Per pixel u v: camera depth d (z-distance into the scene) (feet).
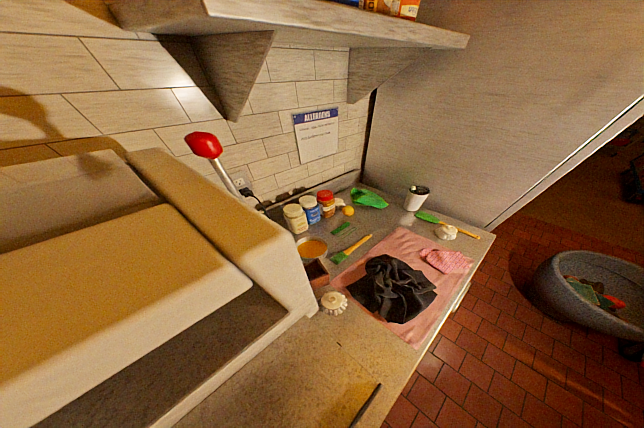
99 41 0.952
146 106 1.198
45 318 0.381
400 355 1.470
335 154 2.735
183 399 0.827
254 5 0.600
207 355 0.927
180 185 0.777
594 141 1.557
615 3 1.151
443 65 1.815
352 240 2.389
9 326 0.368
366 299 1.791
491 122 1.872
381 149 2.866
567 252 4.018
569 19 1.275
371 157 3.085
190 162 1.559
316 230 2.513
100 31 0.937
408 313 1.686
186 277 0.457
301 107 1.916
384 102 2.383
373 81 1.920
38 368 0.323
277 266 0.641
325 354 1.192
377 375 1.374
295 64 1.627
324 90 1.970
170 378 0.859
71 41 0.904
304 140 2.186
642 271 3.736
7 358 0.330
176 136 1.393
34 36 0.840
